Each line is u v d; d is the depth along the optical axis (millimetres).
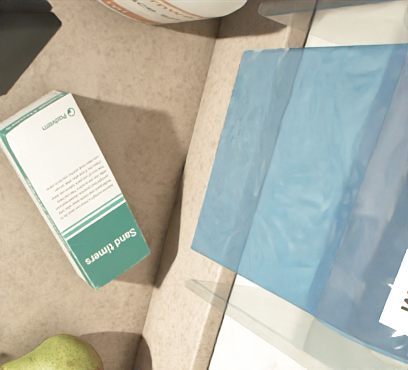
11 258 502
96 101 478
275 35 426
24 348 542
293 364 417
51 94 449
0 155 465
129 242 492
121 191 518
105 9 453
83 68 464
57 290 532
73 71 462
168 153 522
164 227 550
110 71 473
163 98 500
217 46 493
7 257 501
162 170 526
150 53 480
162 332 549
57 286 530
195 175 513
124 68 477
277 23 424
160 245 556
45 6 63
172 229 543
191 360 501
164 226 550
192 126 521
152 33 475
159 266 561
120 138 499
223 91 481
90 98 475
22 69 68
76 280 535
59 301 537
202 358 502
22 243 501
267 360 443
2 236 492
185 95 507
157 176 526
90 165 452
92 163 452
